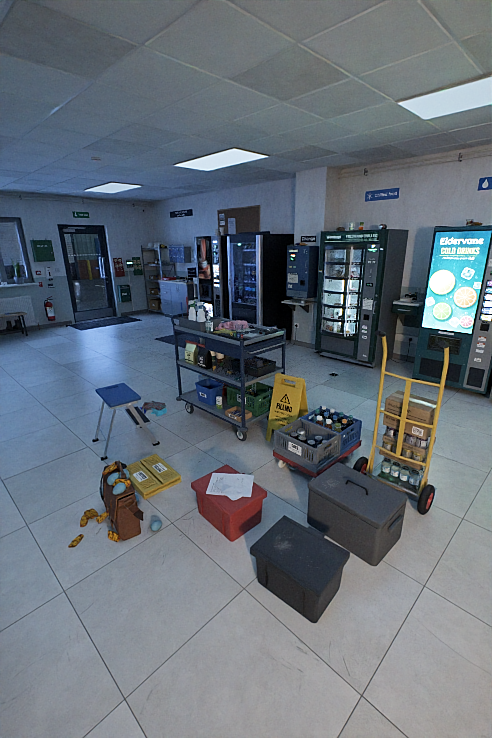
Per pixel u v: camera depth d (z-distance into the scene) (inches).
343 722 51.90
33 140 140.87
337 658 59.89
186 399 141.56
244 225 269.30
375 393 164.29
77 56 79.16
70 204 299.16
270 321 238.71
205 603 69.42
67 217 299.76
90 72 86.54
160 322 322.52
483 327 151.48
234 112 114.35
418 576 74.32
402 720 52.01
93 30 69.72
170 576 75.18
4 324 281.39
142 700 54.76
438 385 84.12
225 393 143.86
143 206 341.68
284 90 98.49
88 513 92.51
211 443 125.17
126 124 124.07
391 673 57.69
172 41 73.88
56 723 52.29
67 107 108.40
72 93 98.22
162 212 339.03
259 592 71.42
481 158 160.45
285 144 152.35
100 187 251.69
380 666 58.66
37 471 111.09
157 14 65.18
